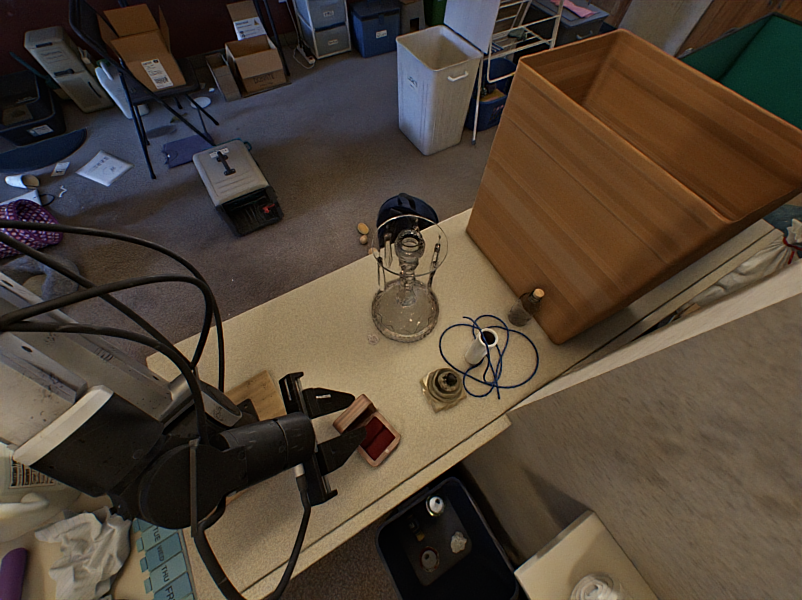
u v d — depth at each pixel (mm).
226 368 535
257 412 491
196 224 1858
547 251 481
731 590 254
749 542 219
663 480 266
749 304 177
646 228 333
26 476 454
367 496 451
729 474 209
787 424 167
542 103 384
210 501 245
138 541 481
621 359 279
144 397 312
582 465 371
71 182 2007
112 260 1731
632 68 440
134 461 221
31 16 2038
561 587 361
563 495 457
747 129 363
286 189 2003
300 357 546
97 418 212
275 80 2505
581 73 462
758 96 584
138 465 227
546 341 565
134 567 487
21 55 2140
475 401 515
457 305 597
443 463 472
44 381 202
